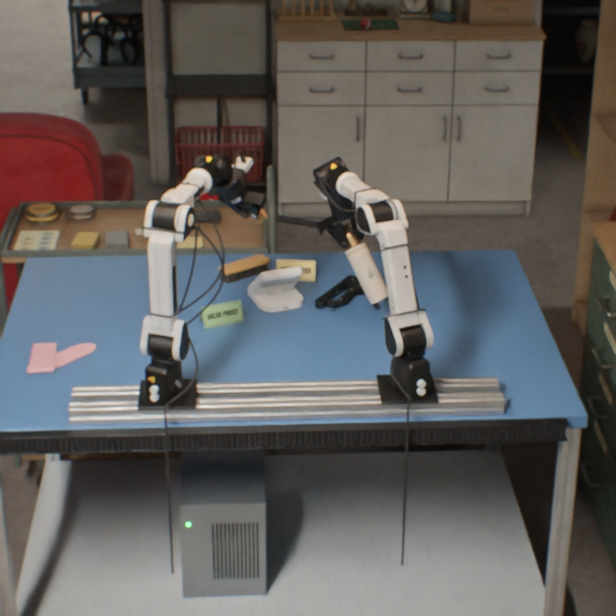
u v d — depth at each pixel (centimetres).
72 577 367.5
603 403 407.3
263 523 352.3
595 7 799.7
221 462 366.3
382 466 417.6
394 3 654.5
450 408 319.0
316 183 339.5
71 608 356.0
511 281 384.6
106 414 312.7
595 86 514.0
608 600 399.1
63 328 355.6
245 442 313.4
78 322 358.8
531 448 471.8
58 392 326.4
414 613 356.1
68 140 456.5
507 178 644.3
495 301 373.1
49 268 388.1
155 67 659.7
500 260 397.1
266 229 419.7
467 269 391.3
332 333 355.2
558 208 664.8
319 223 345.7
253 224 428.2
